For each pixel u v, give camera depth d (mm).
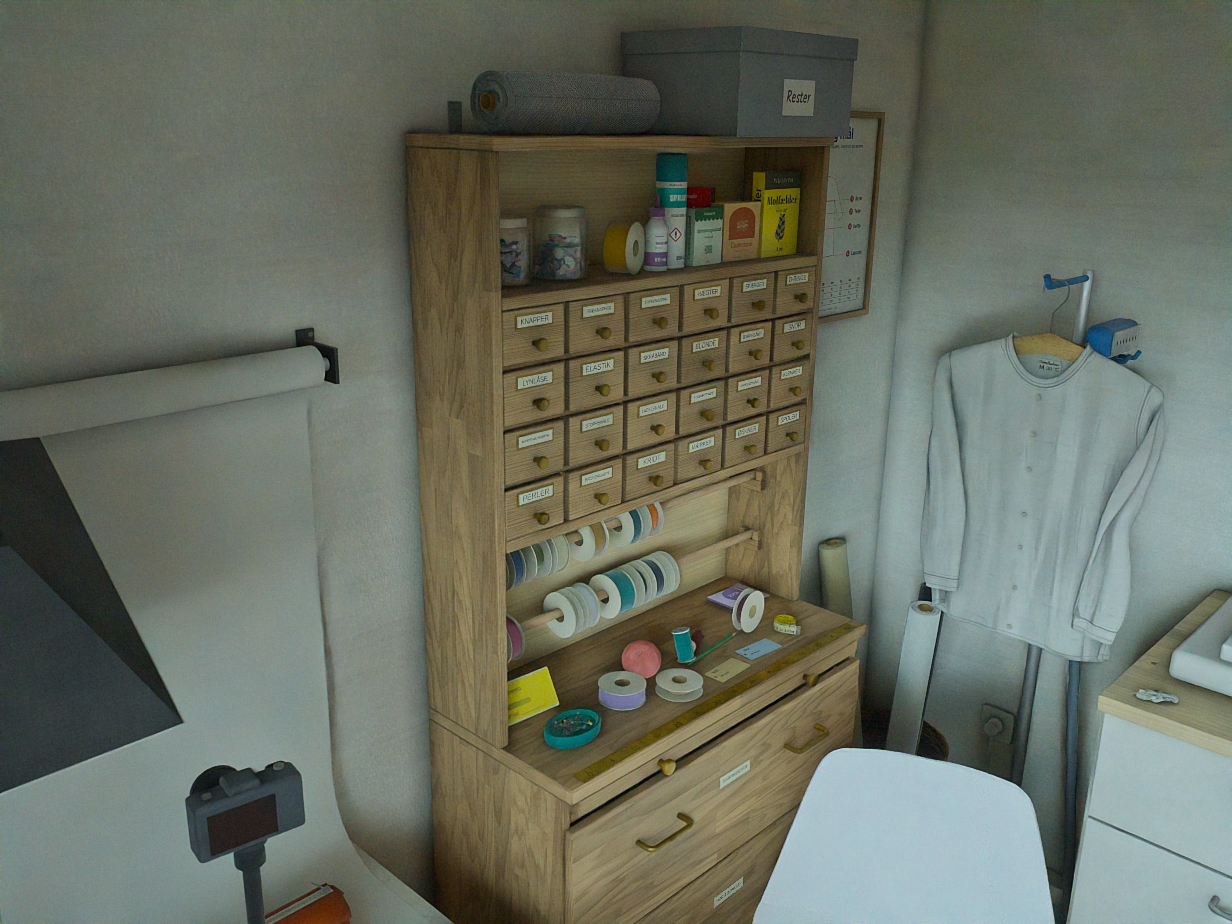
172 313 1385
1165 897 1874
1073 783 2324
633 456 1785
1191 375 2253
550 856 1671
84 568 969
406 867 1894
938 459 2227
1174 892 1861
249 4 1370
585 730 1733
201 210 1383
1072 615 2116
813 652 2032
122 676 919
